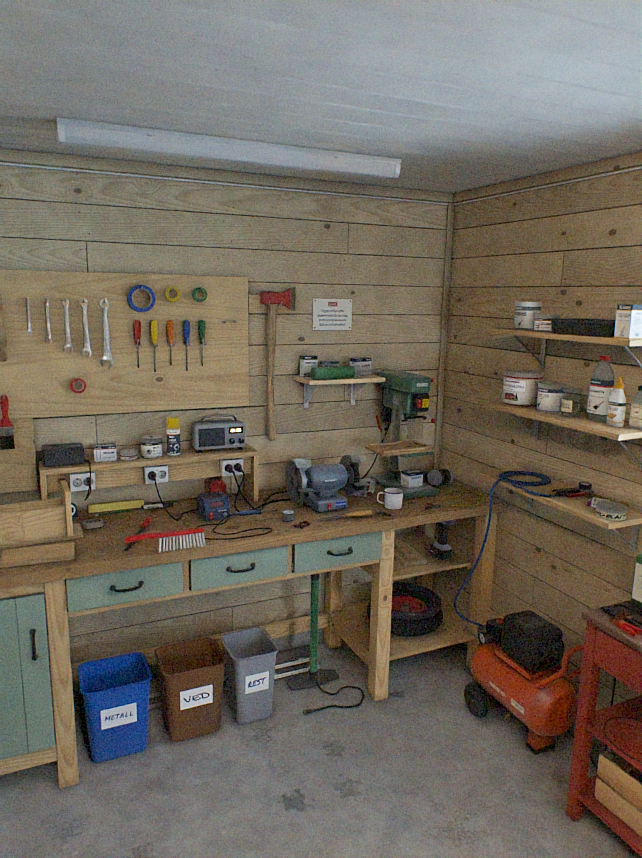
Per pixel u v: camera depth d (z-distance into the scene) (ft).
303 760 8.556
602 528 8.489
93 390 8.967
